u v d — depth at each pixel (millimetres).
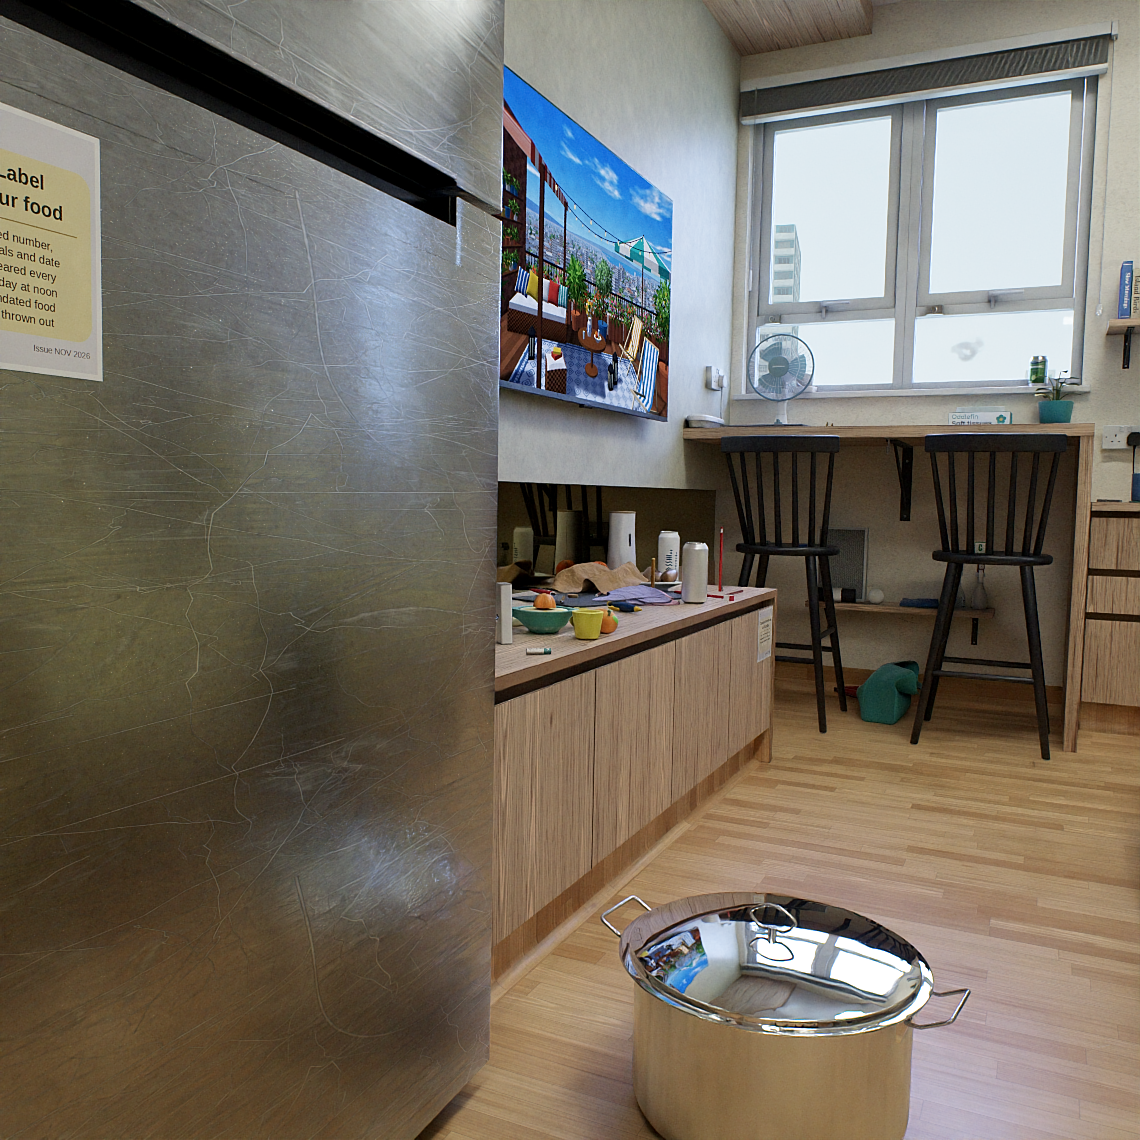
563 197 2649
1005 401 3863
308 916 987
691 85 3695
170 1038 836
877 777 2942
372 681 1064
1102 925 1936
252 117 926
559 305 2658
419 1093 1189
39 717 715
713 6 3801
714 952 1276
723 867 2201
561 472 2865
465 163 1186
